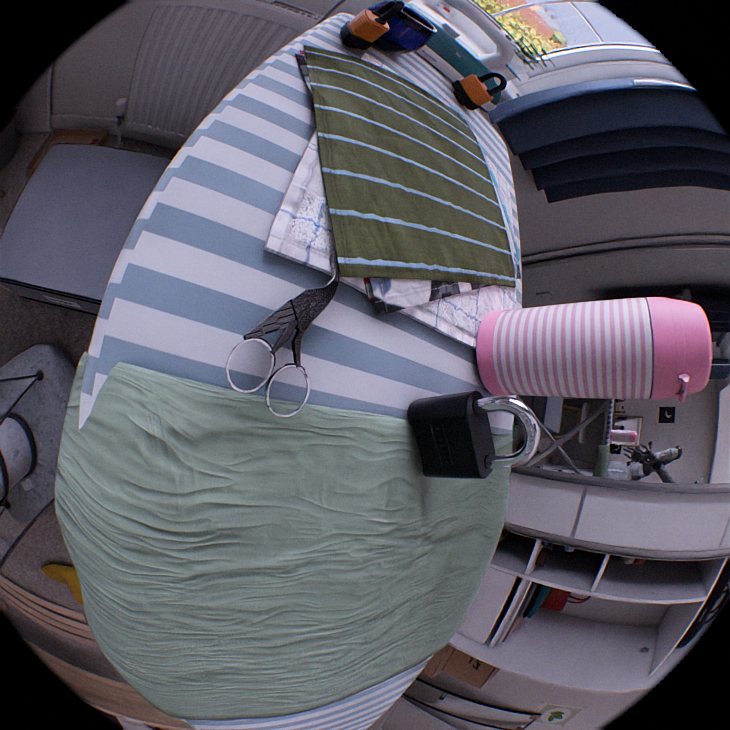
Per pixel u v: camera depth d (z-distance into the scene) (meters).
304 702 0.113
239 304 0.117
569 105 0.313
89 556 0.061
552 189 0.617
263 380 0.115
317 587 0.133
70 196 0.350
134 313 0.090
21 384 0.358
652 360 0.110
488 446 0.154
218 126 0.101
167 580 0.082
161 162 0.503
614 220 0.681
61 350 0.521
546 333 0.171
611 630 0.559
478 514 0.226
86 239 0.412
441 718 0.939
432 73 0.229
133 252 0.087
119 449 0.079
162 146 0.693
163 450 0.090
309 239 0.133
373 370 0.161
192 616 0.087
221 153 0.105
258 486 0.118
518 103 0.384
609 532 0.625
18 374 0.351
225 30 0.237
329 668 0.132
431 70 0.229
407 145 0.173
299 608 0.125
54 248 0.352
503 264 0.249
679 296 0.538
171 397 0.095
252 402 0.119
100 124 0.443
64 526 0.062
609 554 0.583
